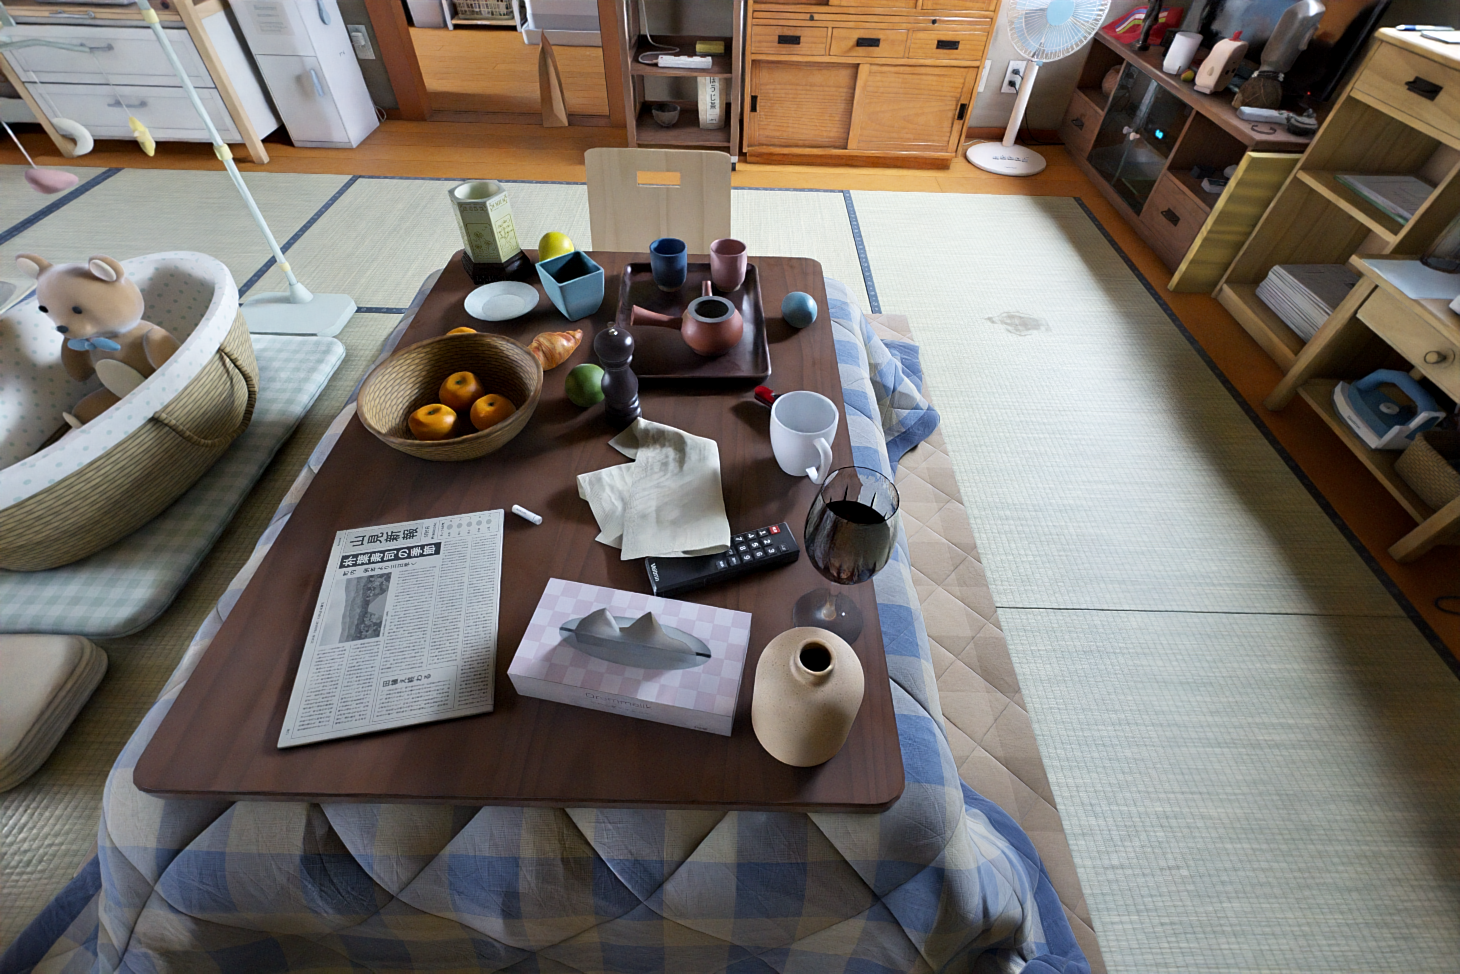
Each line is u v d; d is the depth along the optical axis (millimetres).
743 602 750
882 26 2302
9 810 963
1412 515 1332
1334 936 897
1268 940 892
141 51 2279
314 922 648
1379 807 1015
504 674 683
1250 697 1134
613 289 1207
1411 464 1362
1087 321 1938
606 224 1677
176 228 2186
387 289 1960
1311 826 993
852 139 2589
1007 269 2138
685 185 1621
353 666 678
